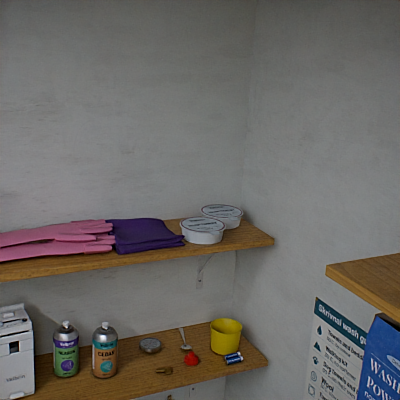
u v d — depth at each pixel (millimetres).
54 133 1419
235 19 1547
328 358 1405
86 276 1569
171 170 1592
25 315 1386
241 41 1574
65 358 1464
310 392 1483
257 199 1639
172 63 1503
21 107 1366
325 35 1322
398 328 1050
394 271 971
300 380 1521
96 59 1412
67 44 1372
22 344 1355
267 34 1529
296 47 1422
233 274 1792
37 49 1345
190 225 1494
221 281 1779
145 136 1528
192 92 1552
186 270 1710
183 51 1507
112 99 1459
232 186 1697
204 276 1745
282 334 1580
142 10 1428
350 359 1333
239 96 1620
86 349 1613
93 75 1420
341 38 1275
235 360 1587
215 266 1753
